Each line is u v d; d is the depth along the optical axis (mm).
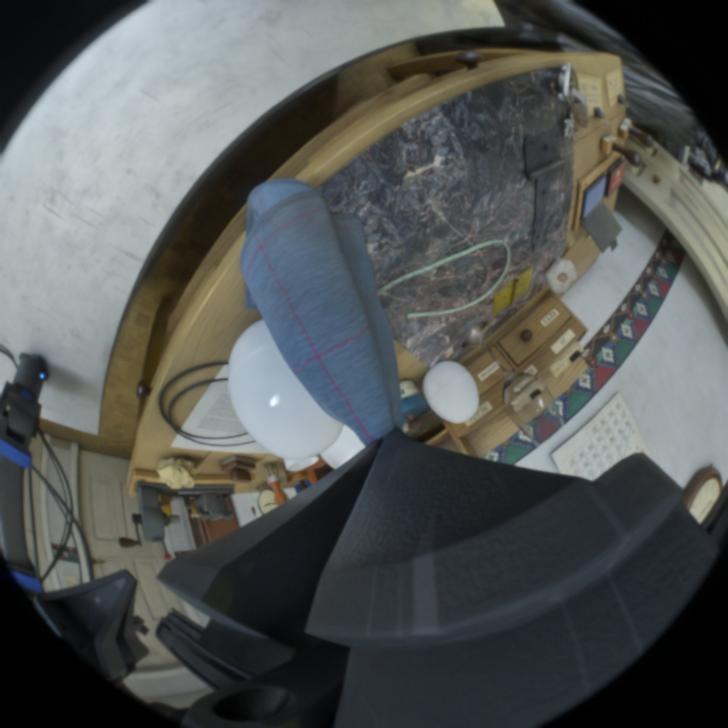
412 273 220
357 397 80
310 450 148
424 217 176
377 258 193
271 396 136
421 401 397
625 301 398
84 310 150
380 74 416
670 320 274
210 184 542
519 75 67
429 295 263
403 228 178
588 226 250
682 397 212
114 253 142
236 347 161
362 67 382
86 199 81
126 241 143
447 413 384
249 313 183
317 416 143
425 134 115
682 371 225
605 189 205
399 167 133
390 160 127
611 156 143
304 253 78
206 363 199
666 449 218
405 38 82
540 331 428
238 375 146
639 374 340
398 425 90
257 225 79
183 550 1177
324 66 102
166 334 686
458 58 95
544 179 172
